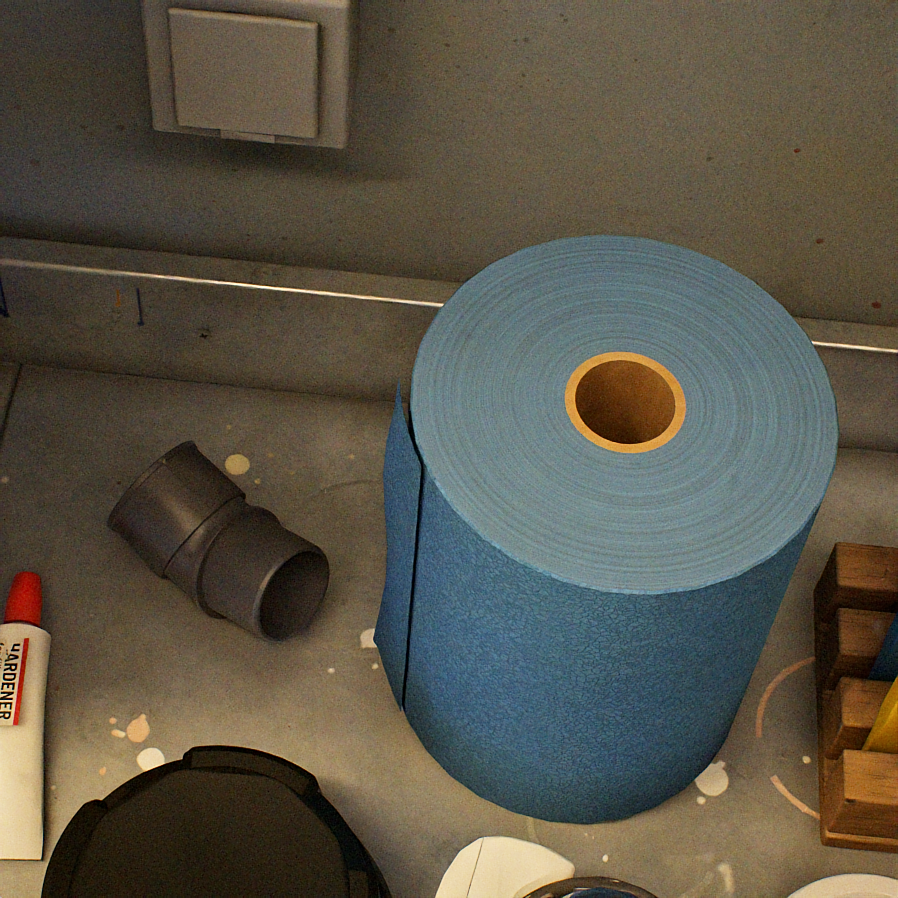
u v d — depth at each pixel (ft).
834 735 2.853
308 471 3.207
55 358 3.272
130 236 3.143
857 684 2.847
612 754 2.669
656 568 2.317
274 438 3.241
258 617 2.876
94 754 2.898
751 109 2.785
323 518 3.156
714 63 2.718
